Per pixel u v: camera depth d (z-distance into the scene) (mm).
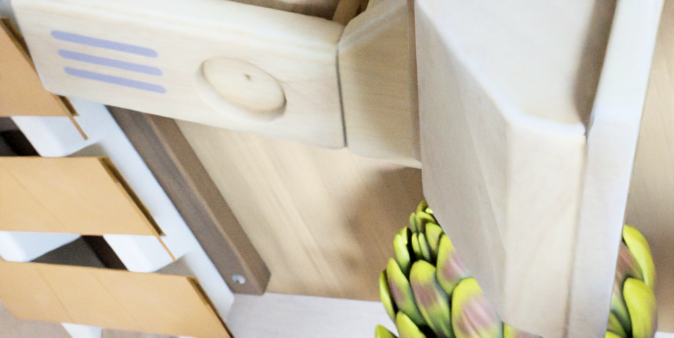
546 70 162
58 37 312
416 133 218
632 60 156
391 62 281
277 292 543
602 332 187
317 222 488
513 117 157
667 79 364
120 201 434
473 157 177
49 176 435
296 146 452
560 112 157
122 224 446
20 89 397
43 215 459
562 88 160
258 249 519
